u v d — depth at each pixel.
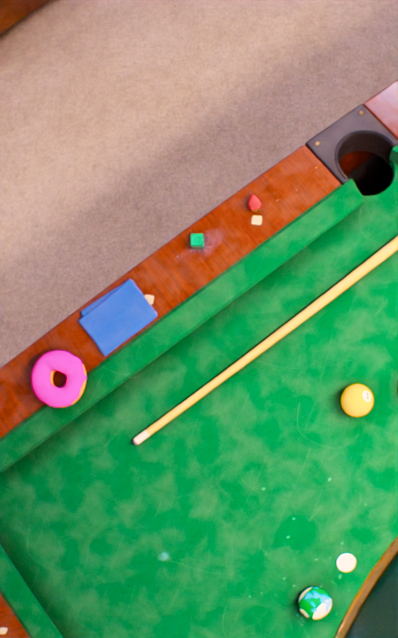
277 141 2.066
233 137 2.089
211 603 1.040
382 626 0.232
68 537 1.099
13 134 2.211
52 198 2.123
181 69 2.183
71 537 1.098
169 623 1.040
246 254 1.137
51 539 1.102
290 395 1.111
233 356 1.140
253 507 1.072
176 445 1.115
